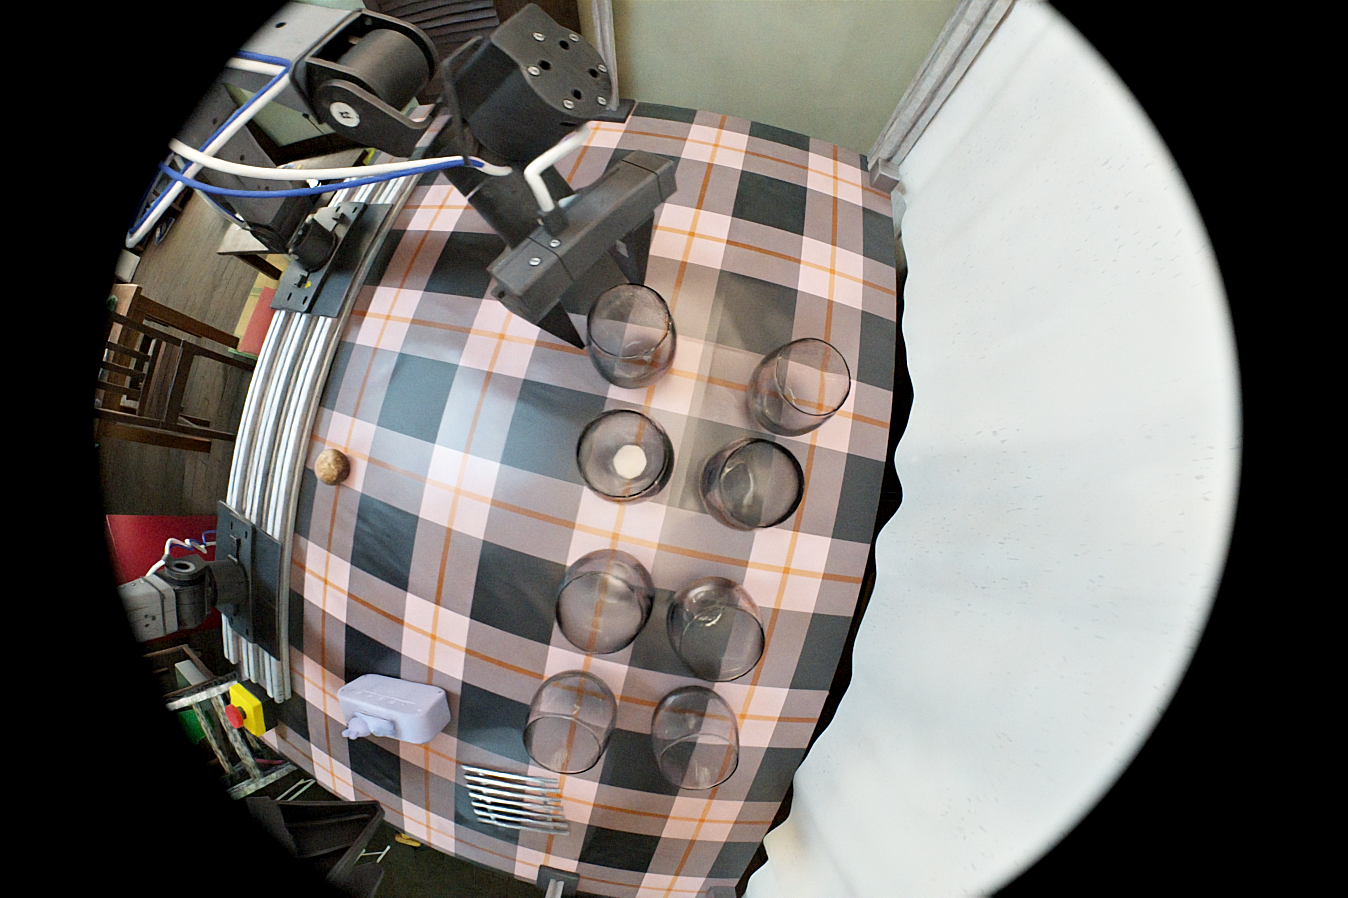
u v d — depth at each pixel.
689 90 1.194
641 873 0.310
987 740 0.156
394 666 0.354
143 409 0.662
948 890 0.094
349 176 0.135
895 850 0.157
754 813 0.335
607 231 0.200
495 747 0.343
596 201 0.193
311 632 0.351
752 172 0.469
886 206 0.471
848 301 0.440
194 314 1.332
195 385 1.259
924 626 0.278
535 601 0.377
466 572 0.379
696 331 0.427
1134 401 0.124
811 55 0.902
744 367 0.422
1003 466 0.246
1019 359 0.249
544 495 0.395
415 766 0.328
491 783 0.327
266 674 0.305
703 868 0.314
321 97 0.108
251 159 0.185
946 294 0.345
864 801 0.227
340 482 0.377
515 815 0.324
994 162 0.257
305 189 0.121
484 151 0.179
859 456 0.410
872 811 0.210
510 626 0.371
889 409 0.420
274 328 0.390
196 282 1.372
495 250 0.439
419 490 0.391
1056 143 0.163
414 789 0.320
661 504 0.397
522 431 0.405
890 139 0.407
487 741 0.344
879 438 0.414
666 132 0.479
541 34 0.117
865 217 0.465
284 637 0.337
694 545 0.392
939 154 0.369
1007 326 0.262
